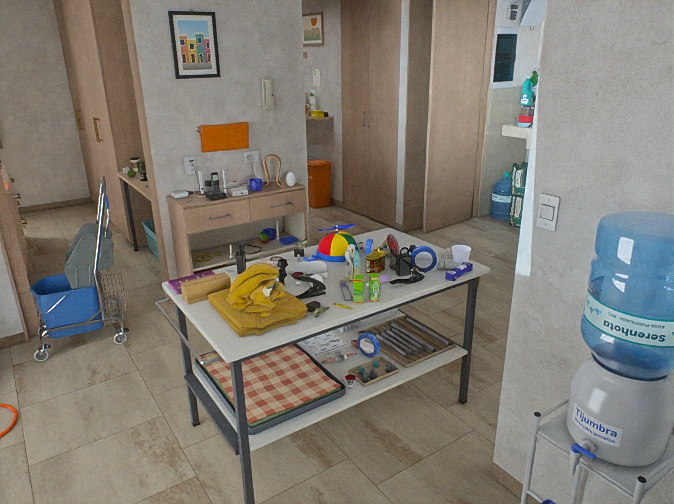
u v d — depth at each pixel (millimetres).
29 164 5907
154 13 3173
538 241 1773
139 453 2377
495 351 3131
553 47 1579
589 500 1827
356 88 5319
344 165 5798
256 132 3775
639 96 1405
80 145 6142
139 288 4044
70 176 6179
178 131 3460
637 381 1316
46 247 4935
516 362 1972
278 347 1894
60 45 5742
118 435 2491
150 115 3332
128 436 2484
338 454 2353
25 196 5978
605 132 1502
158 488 2185
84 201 6344
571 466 1385
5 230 3102
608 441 1366
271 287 1941
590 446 1392
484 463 2289
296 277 2078
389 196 5246
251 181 3585
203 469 2280
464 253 2385
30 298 3289
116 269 4407
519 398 1998
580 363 1738
